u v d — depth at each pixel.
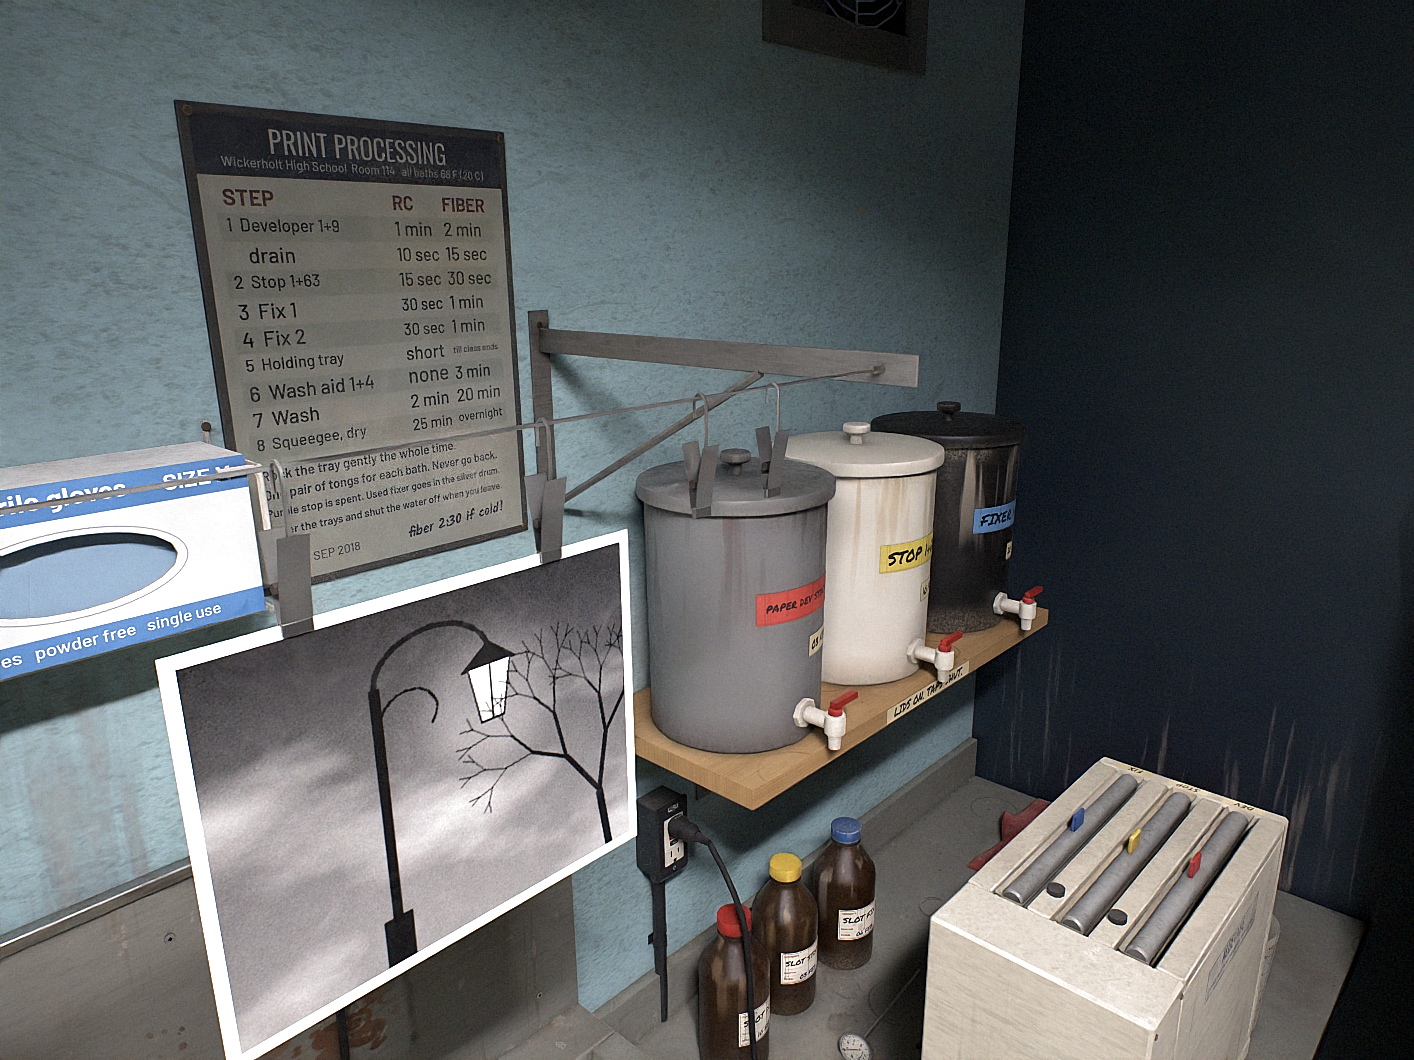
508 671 0.519
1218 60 1.438
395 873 0.489
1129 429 1.636
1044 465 1.751
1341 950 1.474
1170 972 0.776
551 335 0.988
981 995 0.822
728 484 1.021
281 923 0.447
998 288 1.718
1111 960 0.789
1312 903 1.581
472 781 0.514
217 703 0.407
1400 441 1.384
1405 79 1.296
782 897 1.324
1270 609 1.546
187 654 0.394
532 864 0.558
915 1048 1.300
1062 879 0.891
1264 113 1.412
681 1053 1.295
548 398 1.026
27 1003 0.752
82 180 0.691
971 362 1.694
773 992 1.345
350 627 0.446
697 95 1.109
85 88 0.683
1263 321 1.469
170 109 0.723
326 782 0.451
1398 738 1.462
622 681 0.585
